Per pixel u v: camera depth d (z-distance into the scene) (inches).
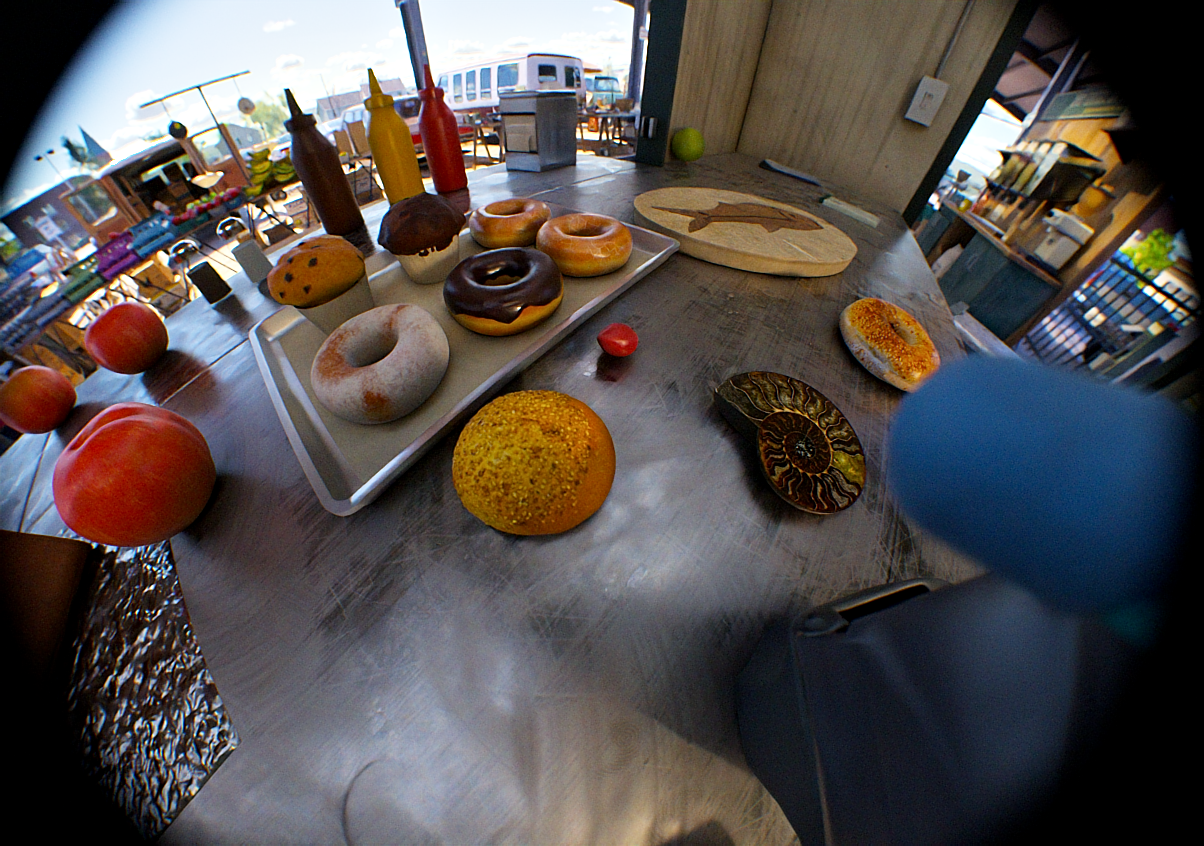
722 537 5.12
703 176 21.46
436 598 4.40
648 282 10.05
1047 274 36.76
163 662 2.77
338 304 7.07
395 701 3.36
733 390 6.46
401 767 2.78
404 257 8.48
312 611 3.98
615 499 5.57
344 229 13.54
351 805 2.31
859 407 7.00
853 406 7.01
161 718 2.20
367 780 2.58
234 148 117.97
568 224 10.01
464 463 4.66
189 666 2.89
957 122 16.61
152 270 70.50
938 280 77.21
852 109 22.88
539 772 2.94
